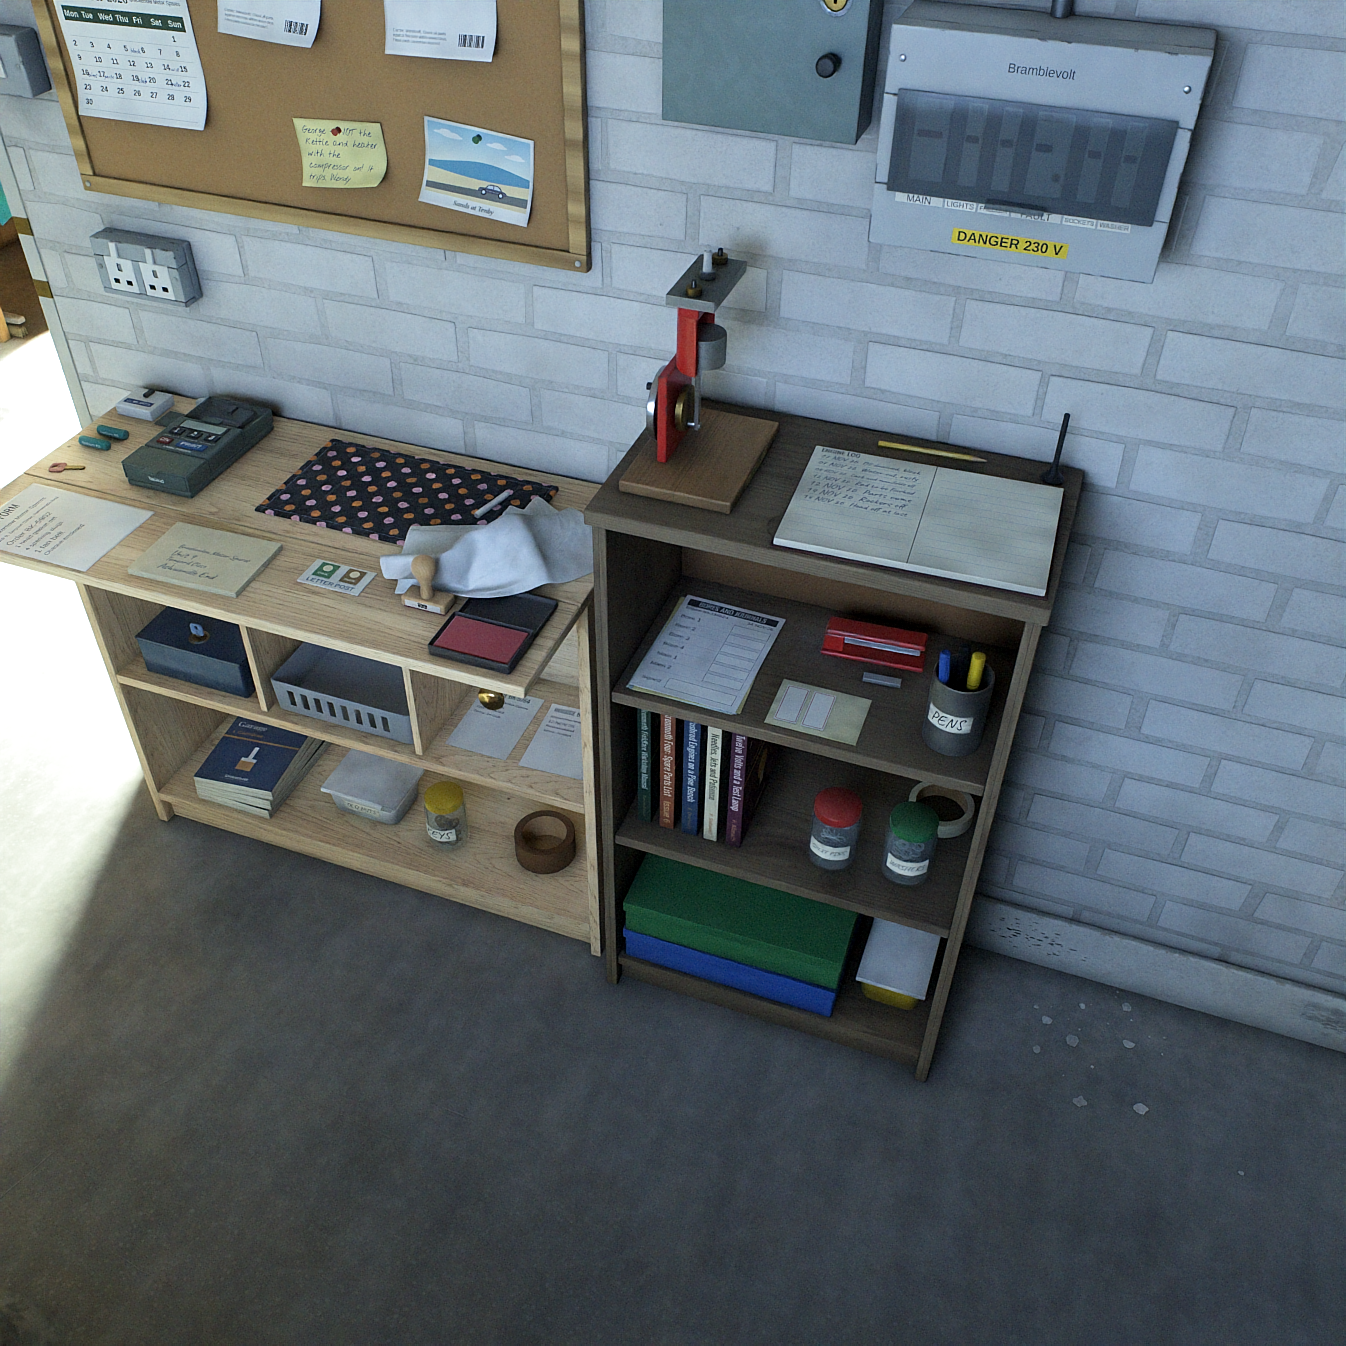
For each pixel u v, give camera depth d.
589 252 1.644
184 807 2.373
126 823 2.383
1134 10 1.278
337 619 1.627
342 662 2.172
